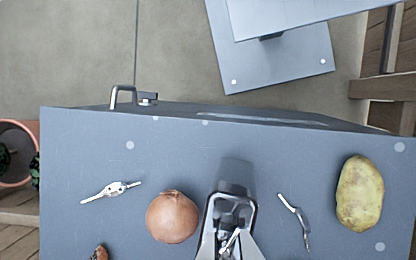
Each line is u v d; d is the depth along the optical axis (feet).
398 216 1.480
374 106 4.242
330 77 4.554
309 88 4.602
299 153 1.488
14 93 5.054
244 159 1.517
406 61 3.120
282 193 1.520
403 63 3.176
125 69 4.830
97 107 1.907
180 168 1.554
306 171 1.495
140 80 4.829
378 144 1.448
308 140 1.476
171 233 1.343
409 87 2.884
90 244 1.653
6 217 3.801
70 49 4.874
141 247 1.627
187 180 1.558
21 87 5.030
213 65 4.694
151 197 1.587
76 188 1.621
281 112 2.912
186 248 1.604
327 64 4.497
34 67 4.967
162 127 1.536
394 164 1.452
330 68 4.500
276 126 1.484
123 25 4.749
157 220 1.347
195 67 4.723
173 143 1.541
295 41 4.500
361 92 4.039
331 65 4.493
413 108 3.196
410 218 1.476
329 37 4.449
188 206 1.399
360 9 1.726
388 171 1.459
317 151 1.479
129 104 2.411
